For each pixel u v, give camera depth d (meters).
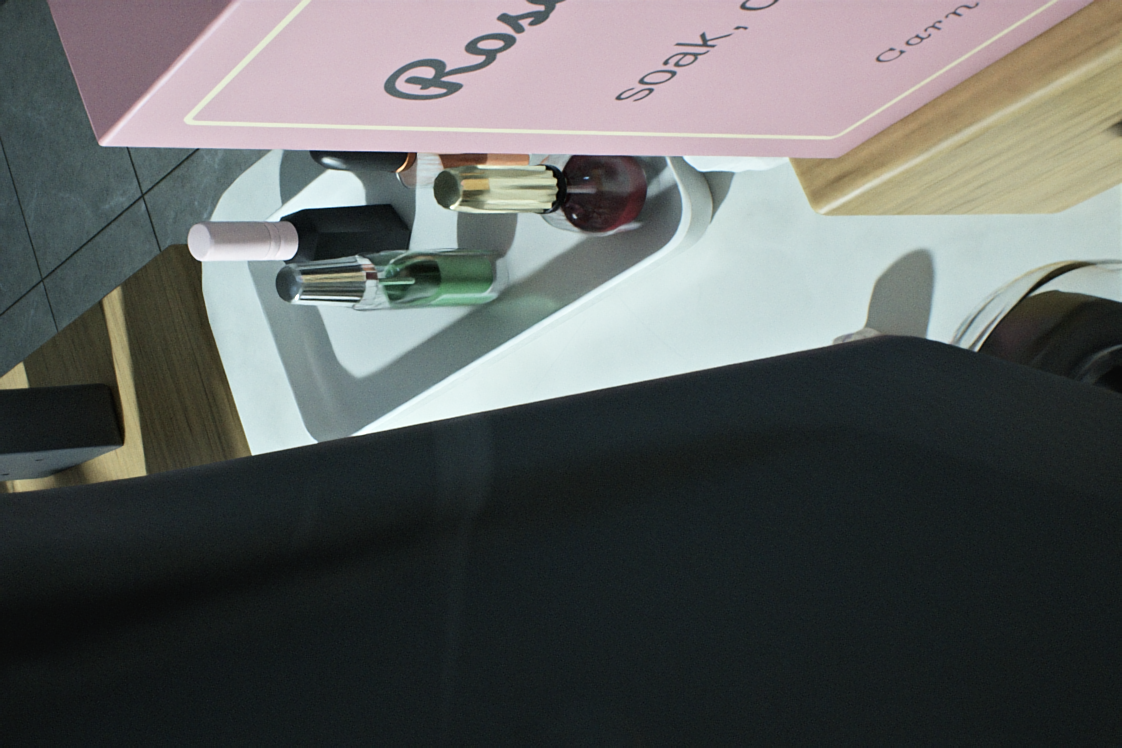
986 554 0.055
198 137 0.375
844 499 0.055
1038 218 0.542
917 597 0.052
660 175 0.651
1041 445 0.062
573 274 0.688
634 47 0.384
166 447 0.950
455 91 0.383
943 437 0.060
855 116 0.451
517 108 0.399
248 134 0.379
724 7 0.376
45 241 2.695
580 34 0.372
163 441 0.952
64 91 2.622
